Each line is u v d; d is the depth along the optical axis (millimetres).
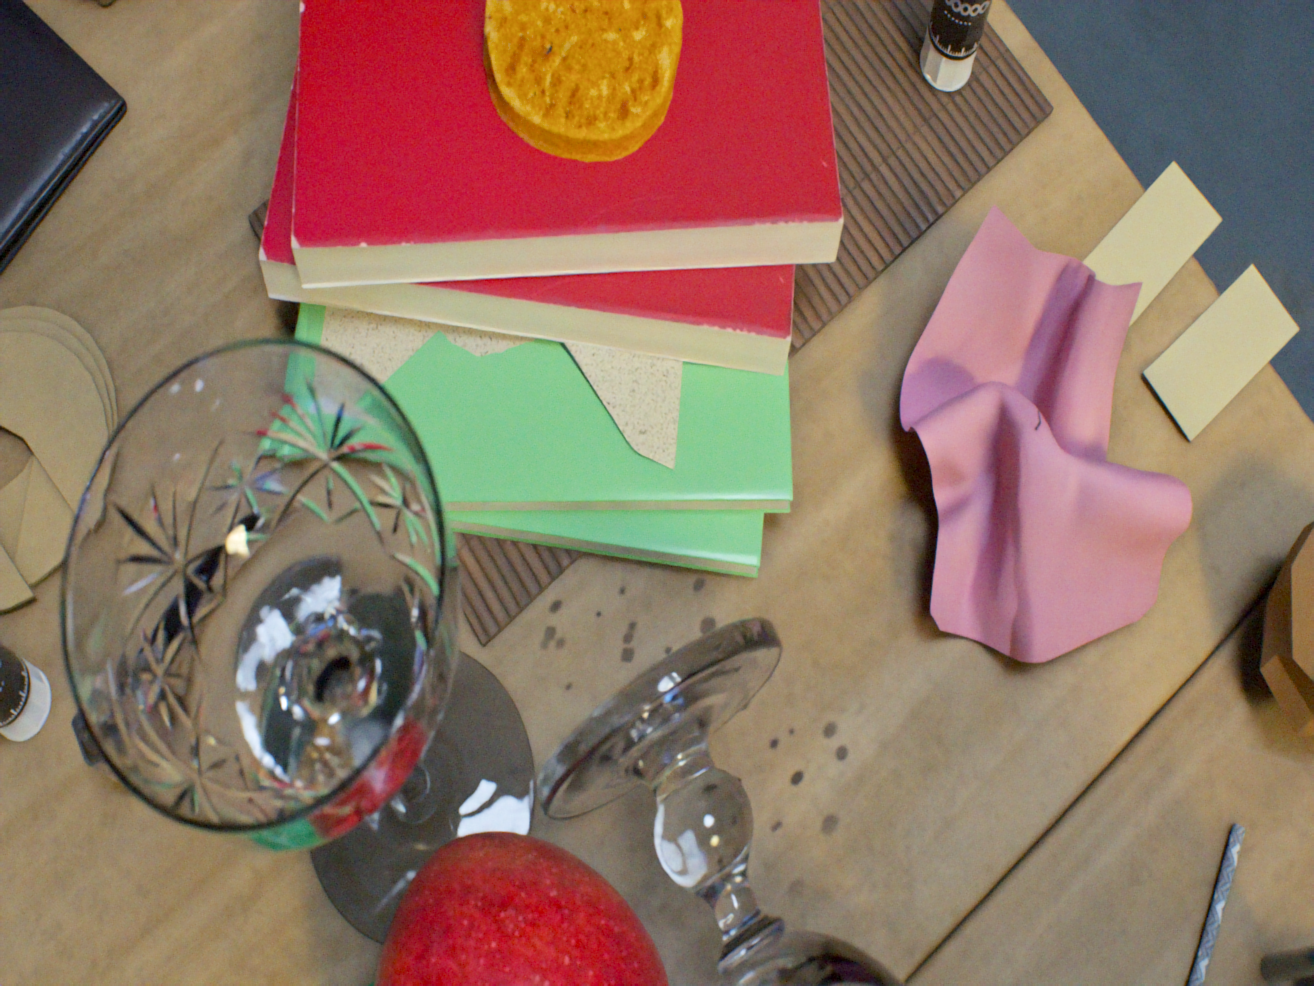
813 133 408
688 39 415
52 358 442
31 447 434
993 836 403
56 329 448
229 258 458
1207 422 438
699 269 411
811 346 447
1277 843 401
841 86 470
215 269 457
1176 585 424
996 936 395
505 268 405
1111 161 466
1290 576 386
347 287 412
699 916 397
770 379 420
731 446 414
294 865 402
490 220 396
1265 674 397
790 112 410
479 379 420
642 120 395
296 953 395
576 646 420
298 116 402
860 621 421
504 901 327
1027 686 415
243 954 395
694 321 406
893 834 403
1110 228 459
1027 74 471
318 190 396
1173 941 394
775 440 414
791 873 400
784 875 400
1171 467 435
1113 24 1547
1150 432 438
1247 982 390
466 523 421
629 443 414
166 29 485
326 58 408
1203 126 1508
